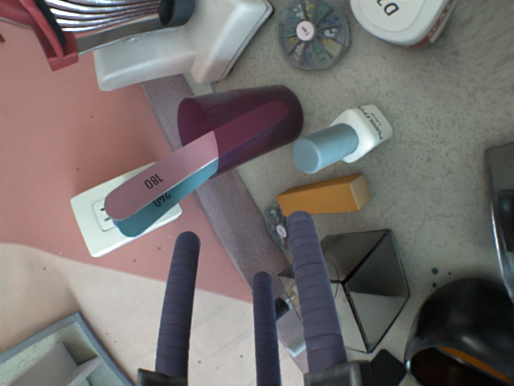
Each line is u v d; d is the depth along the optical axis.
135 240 0.275
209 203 0.306
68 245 0.233
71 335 0.187
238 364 0.281
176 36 0.205
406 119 0.138
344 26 0.130
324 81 0.176
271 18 0.180
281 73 0.205
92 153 0.277
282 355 0.310
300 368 0.296
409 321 0.196
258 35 0.202
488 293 0.098
